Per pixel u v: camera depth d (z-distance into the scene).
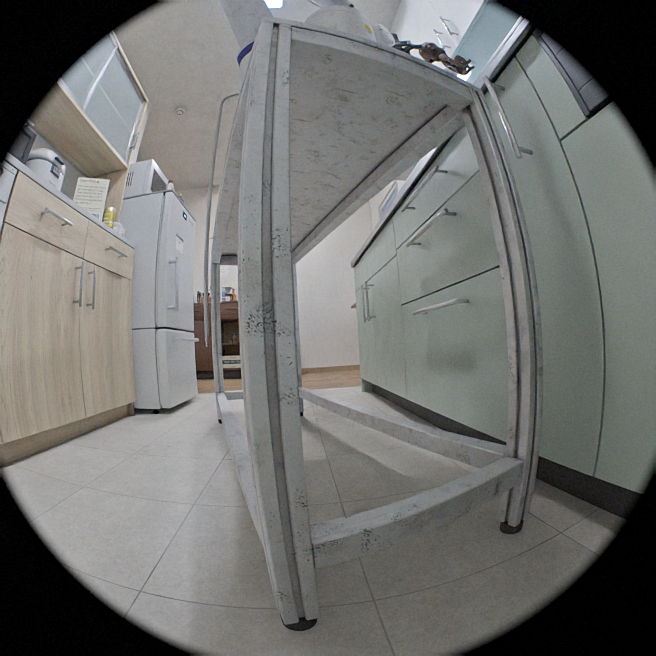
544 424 0.437
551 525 0.333
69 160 1.158
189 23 1.289
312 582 0.233
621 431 0.262
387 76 0.361
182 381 1.655
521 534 0.342
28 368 0.628
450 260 0.790
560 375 0.407
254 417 0.234
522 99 0.386
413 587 0.288
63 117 0.827
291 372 0.248
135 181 1.521
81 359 0.943
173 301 1.593
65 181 1.178
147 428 1.139
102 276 1.123
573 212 0.349
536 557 0.272
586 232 0.330
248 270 0.243
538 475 0.508
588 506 0.335
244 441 0.587
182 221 1.718
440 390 0.886
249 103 0.264
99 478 0.580
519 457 0.363
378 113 0.502
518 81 0.376
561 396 0.401
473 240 0.665
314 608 0.229
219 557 0.367
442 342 0.869
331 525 0.273
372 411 0.821
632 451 0.234
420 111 0.488
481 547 0.343
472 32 0.771
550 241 0.415
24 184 0.552
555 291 0.417
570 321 0.385
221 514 0.513
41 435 0.671
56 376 0.773
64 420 0.778
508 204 0.380
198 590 0.278
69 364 0.860
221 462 0.816
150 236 1.485
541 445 0.437
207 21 1.318
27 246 0.622
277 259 0.252
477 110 0.394
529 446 0.356
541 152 0.387
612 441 0.276
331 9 0.426
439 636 0.187
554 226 0.399
